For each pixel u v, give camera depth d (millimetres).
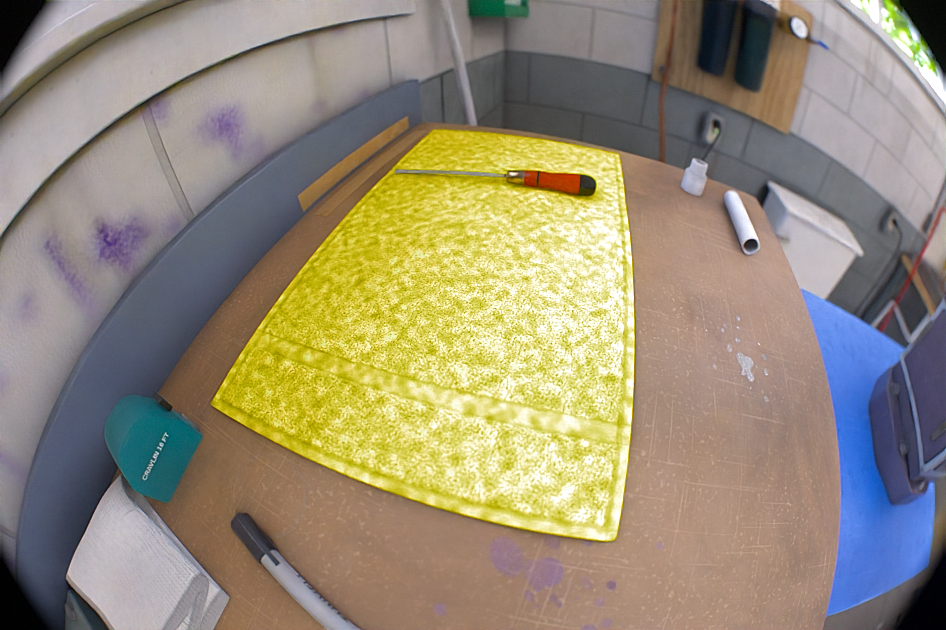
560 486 187
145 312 202
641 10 664
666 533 162
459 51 554
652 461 195
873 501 144
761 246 347
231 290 304
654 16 662
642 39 744
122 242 178
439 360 248
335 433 211
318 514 177
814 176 743
